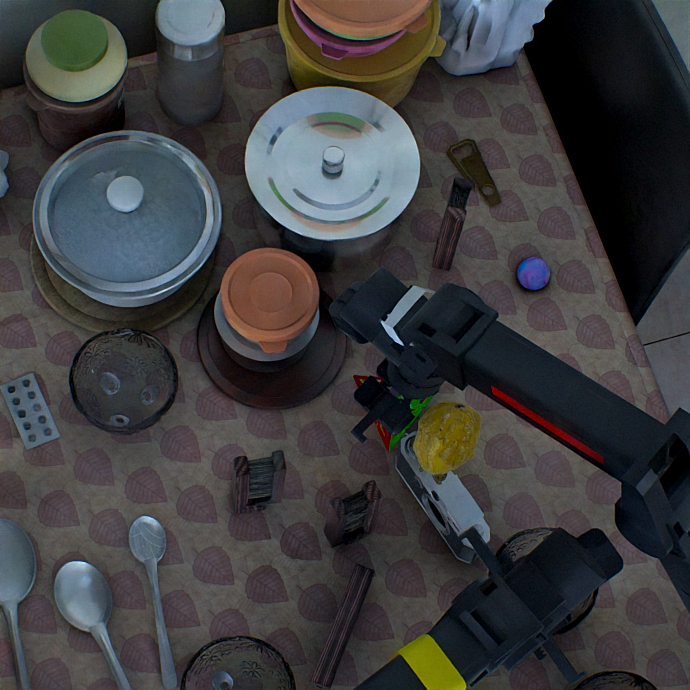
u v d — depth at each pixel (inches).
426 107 81.34
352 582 70.83
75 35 73.06
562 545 60.40
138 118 79.97
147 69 80.97
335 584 72.74
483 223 79.38
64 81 73.31
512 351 62.62
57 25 73.17
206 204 74.55
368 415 69.97
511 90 82.04
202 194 74.75
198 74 75.94
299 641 71.75
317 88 75.25
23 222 77.65
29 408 74.45
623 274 82.65
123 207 72.32
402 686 55.65
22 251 77.13
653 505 59.86
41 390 74.84
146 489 73.61
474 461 75.20
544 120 81.58
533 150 80.96
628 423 60.59
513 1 77.60
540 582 60.06
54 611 71.38
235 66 81.37
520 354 62.52
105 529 72.84
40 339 75.70
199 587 72.26
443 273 78.31
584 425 60.76
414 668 56.09
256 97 80.86
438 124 81.06
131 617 71.56
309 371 75.81
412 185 73.93
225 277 72.55
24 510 72.86
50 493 73.21
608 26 77.86
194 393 75.35
